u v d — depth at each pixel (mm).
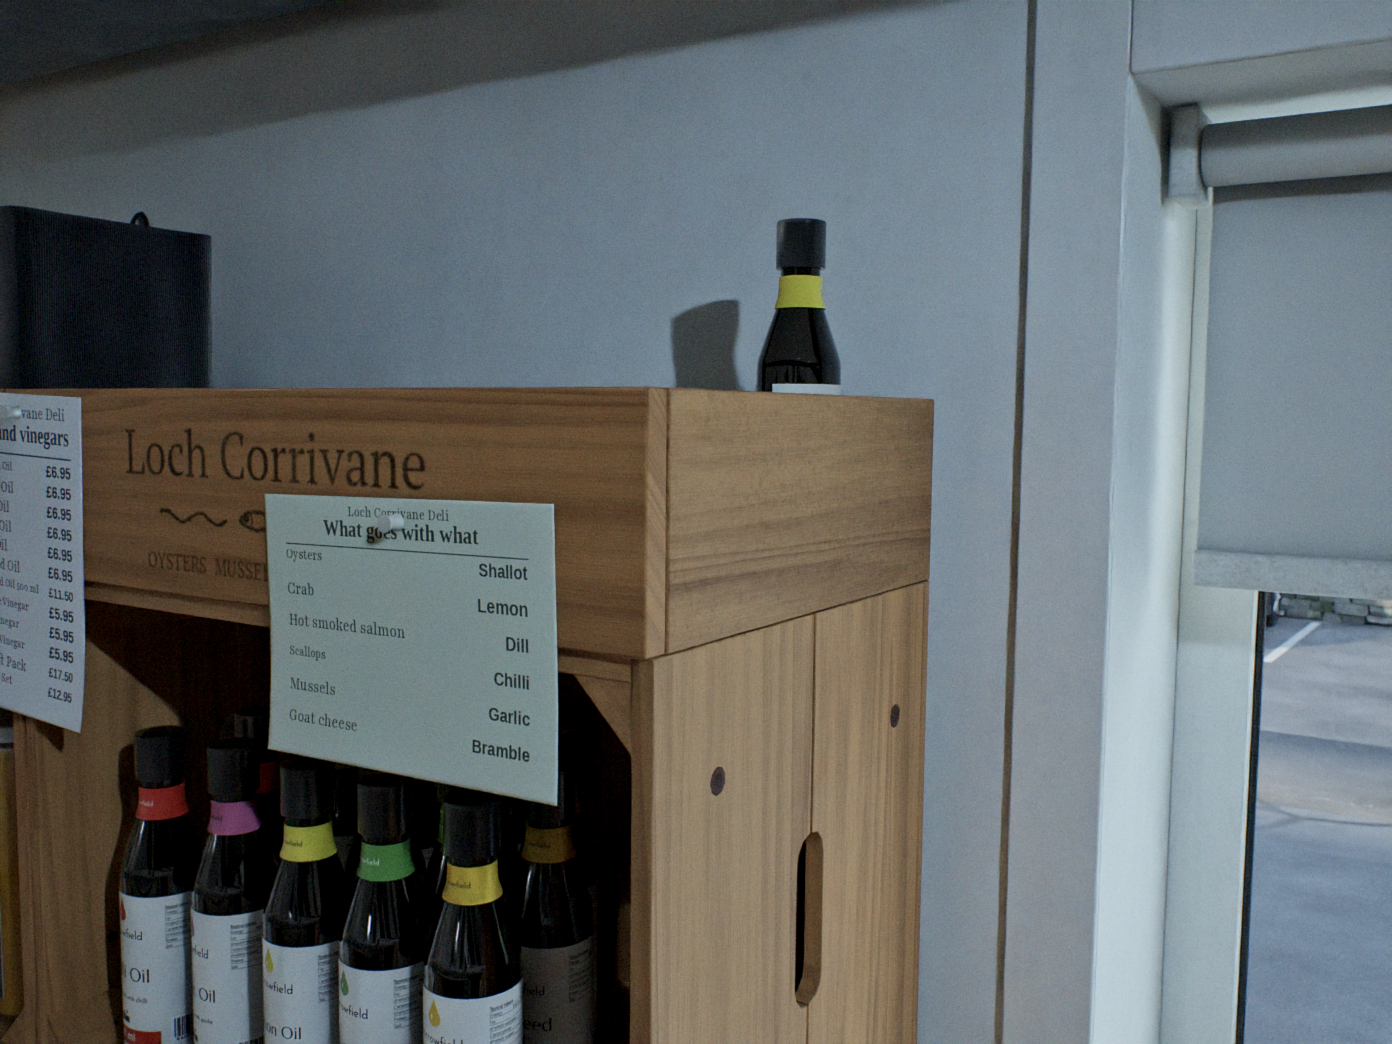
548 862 737
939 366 837
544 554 563
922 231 837
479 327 1056
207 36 1221
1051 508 796
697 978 590
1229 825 965
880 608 751
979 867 846
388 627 621
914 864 823
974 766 843
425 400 598
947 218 827
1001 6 798
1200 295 950
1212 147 818
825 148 872
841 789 718
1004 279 809
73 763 840
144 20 1075
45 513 780
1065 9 770
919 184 836
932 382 841
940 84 824
